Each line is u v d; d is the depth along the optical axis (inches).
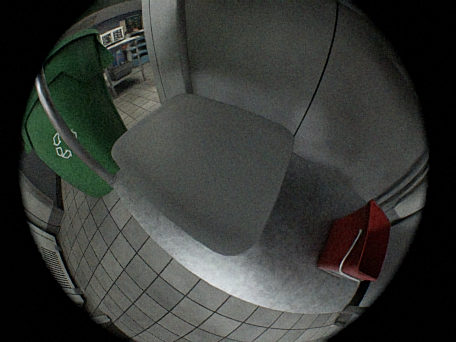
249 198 8.73
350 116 10.16
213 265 10.33
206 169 10.01
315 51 7.92
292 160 18.02
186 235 12.10
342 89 8.88
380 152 8.47
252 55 12.86
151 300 10.64
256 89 16.70
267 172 9.93
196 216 7.92
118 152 10.68
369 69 4.20
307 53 8.75
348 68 6.49
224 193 8.93
